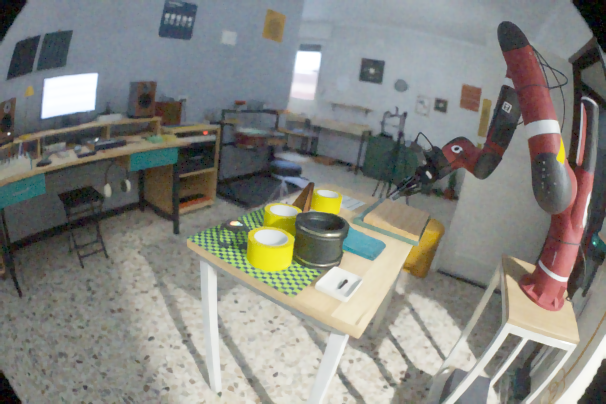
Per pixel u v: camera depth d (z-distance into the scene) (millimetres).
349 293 631
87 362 897
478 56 3705
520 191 1726
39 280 1219
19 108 1116
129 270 1643
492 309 1750
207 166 2572
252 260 678
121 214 2320
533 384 874
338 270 706
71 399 647
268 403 1006
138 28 1806
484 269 1993
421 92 4453
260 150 3881
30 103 1206
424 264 2085
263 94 3543
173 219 2148
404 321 1620
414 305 1781
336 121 5146
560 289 521
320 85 5398
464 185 1968
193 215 2569
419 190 859
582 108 376
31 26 817
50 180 1596
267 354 1279
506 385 1033
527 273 722
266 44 3235
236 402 981
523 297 591
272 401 1020
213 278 795
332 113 5422
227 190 3295
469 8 2401
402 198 4084
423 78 4363
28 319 896
